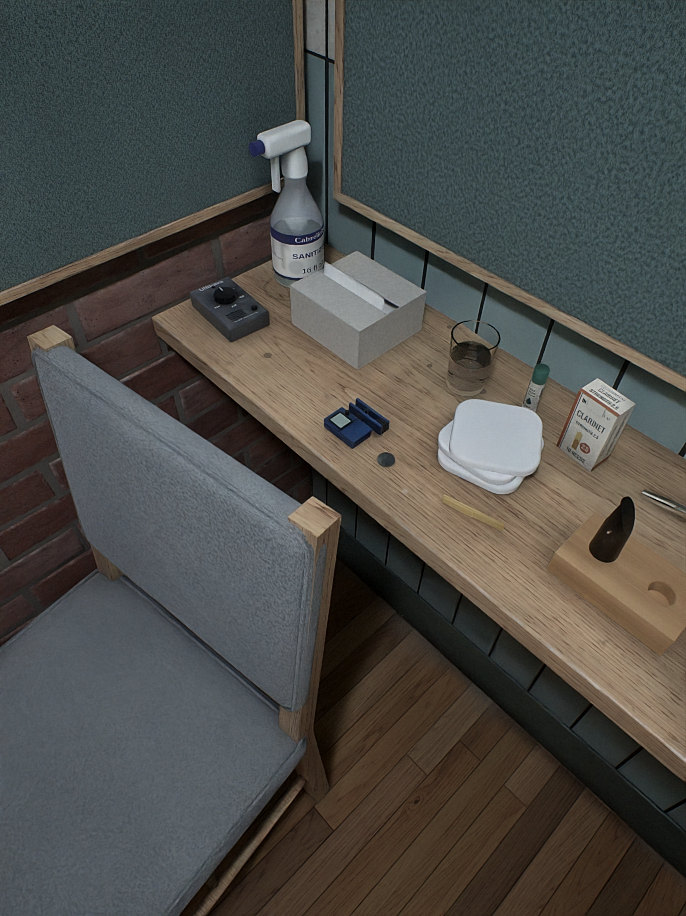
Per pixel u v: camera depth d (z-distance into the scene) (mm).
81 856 763
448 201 730
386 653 1445
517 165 642
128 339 891
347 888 1156
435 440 721
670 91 509
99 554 977
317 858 1185
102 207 720
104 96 654
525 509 661
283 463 1362
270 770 840
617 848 1206
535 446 674
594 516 620
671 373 634
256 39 735
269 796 830
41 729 865
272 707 895
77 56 616
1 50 571
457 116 663
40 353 707
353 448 710
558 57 559
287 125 763
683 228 557
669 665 555
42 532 985
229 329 806
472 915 1134
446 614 1343
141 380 950
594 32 527
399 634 1476
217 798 810
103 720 873
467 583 609
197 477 613
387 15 662
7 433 842
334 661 1431
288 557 582
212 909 1132
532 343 788
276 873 1168
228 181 819
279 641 687
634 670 552
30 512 948
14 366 792
